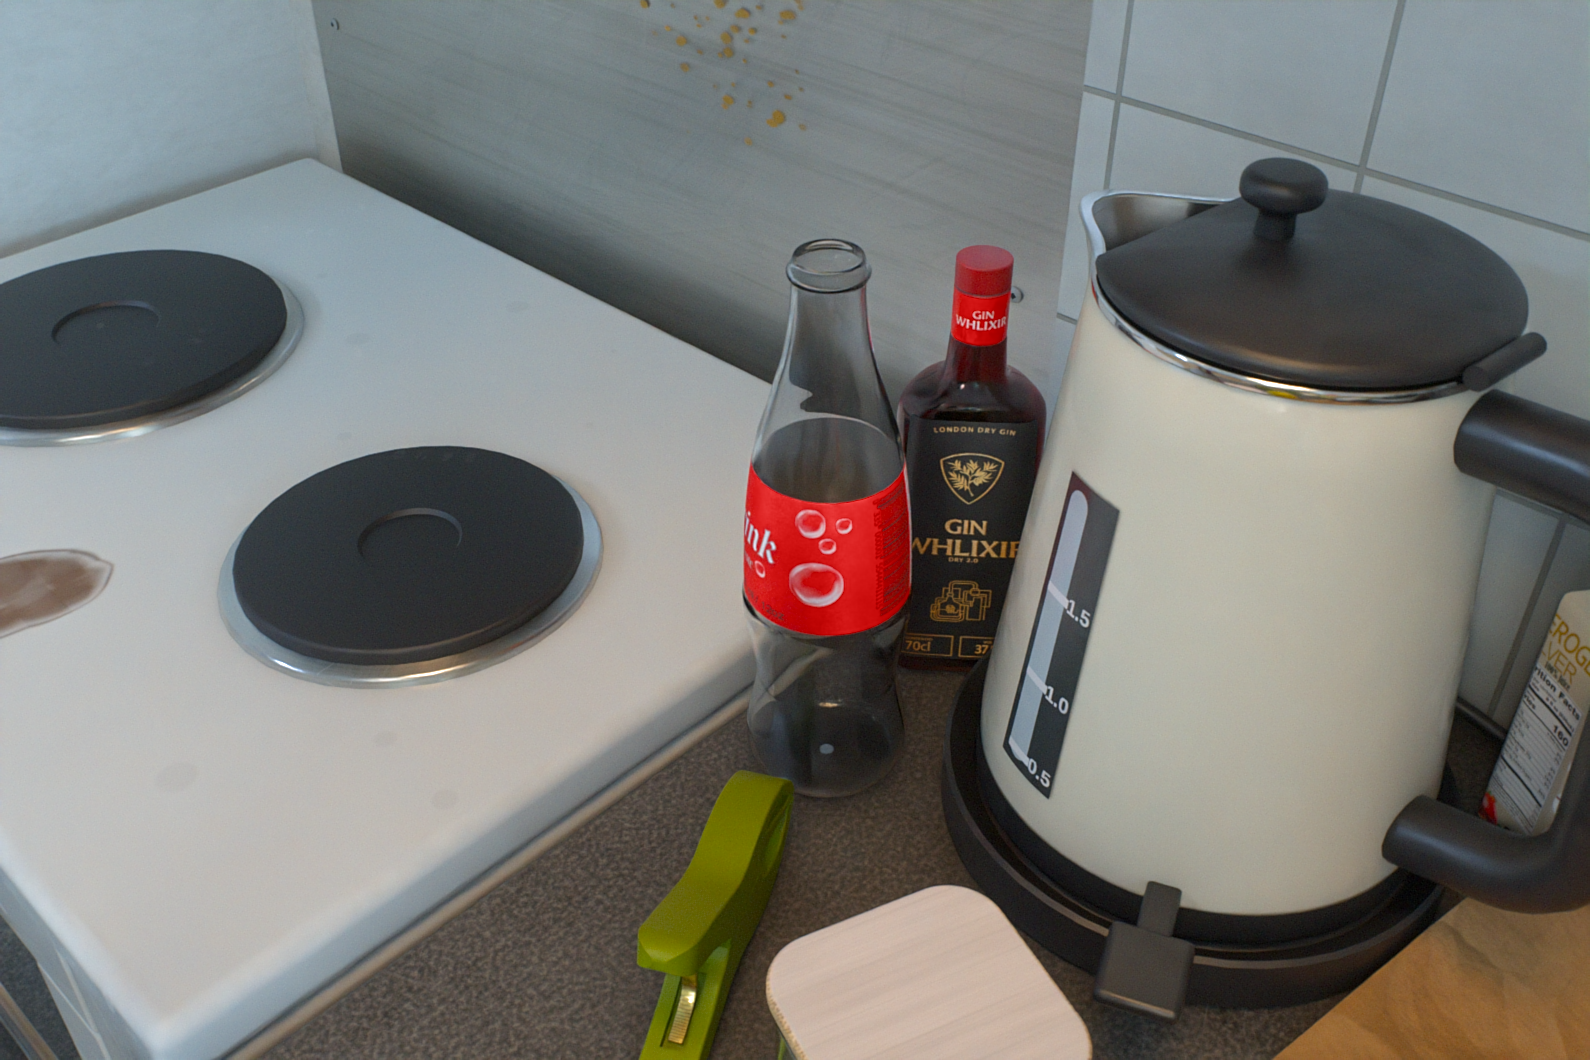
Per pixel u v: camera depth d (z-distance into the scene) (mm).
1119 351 414
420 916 518
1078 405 437
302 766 542
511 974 491
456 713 564
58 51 901
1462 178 499
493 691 574
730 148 748
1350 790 447
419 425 726
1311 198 410
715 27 718
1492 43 474
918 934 388
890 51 649
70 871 502
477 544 629
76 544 649
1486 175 493
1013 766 499
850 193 703
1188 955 448
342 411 736
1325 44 511
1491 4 469
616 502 674
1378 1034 468
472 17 850
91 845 512
